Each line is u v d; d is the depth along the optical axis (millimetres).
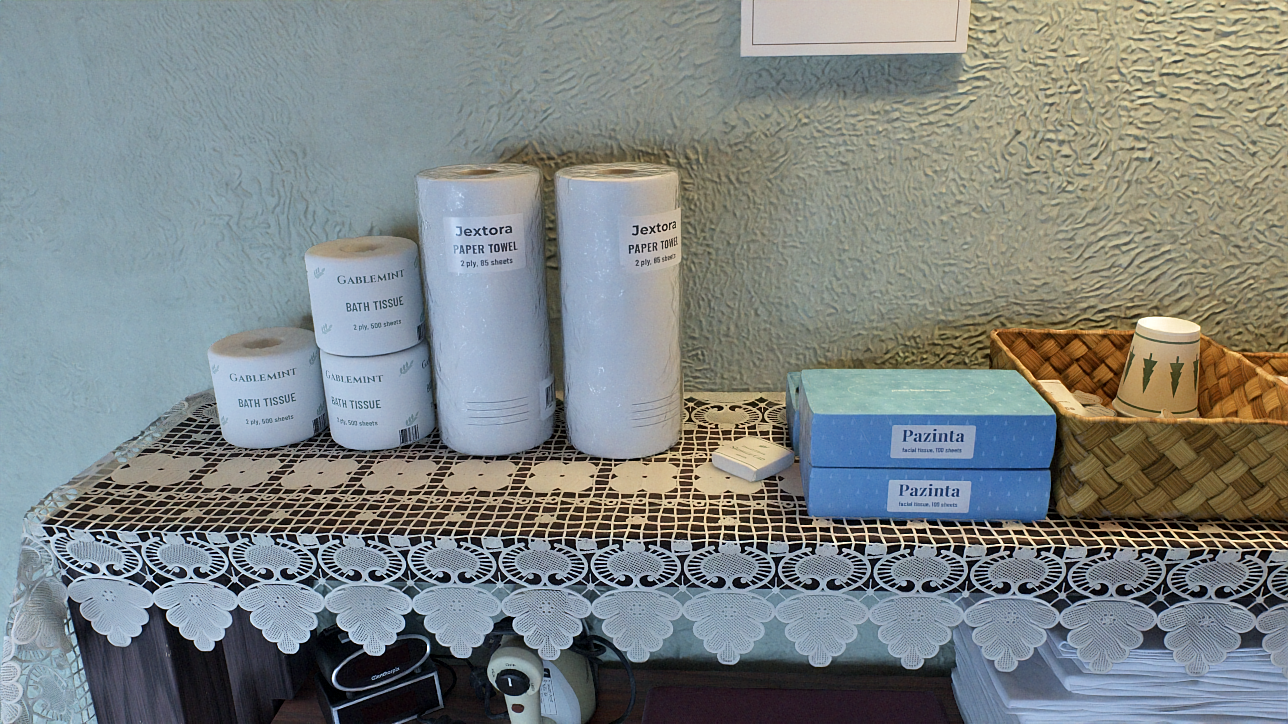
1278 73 960
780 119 1006
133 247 1099
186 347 1135
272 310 1112
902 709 1111
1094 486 814
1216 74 965
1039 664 928
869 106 996
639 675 1205
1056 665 894
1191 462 799
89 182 1077
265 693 1163
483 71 1010
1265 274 1026
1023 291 1050
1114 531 812
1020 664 926
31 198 1087
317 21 1004
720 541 795
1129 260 1031
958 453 810
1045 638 823
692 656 1230
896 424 805
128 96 1042
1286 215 1005
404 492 905
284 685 1157
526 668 950
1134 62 966
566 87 1010
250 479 934
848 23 959
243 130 1046
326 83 1024
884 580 815
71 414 1173
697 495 889
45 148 1067
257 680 1157
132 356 1143
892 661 1214
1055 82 977
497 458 973
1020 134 995
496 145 1034
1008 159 1004
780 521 839
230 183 1066
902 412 806
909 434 807
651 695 1144
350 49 1011
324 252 954
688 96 1005
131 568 870
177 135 1053
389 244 988
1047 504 818
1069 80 975
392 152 1044
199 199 1075
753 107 1004
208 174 1065
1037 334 1019
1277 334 1047
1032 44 967
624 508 867
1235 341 1052
